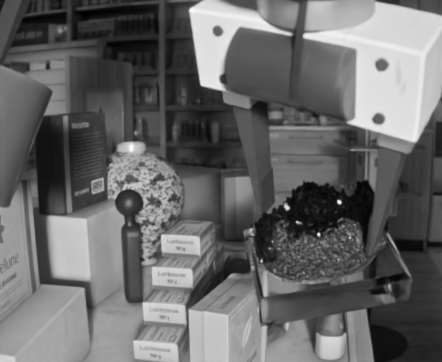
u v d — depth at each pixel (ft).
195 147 14.326
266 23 0.821
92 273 2.928
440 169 12.236
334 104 0.771
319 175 12.322
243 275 2.101
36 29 7.710
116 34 13.495
